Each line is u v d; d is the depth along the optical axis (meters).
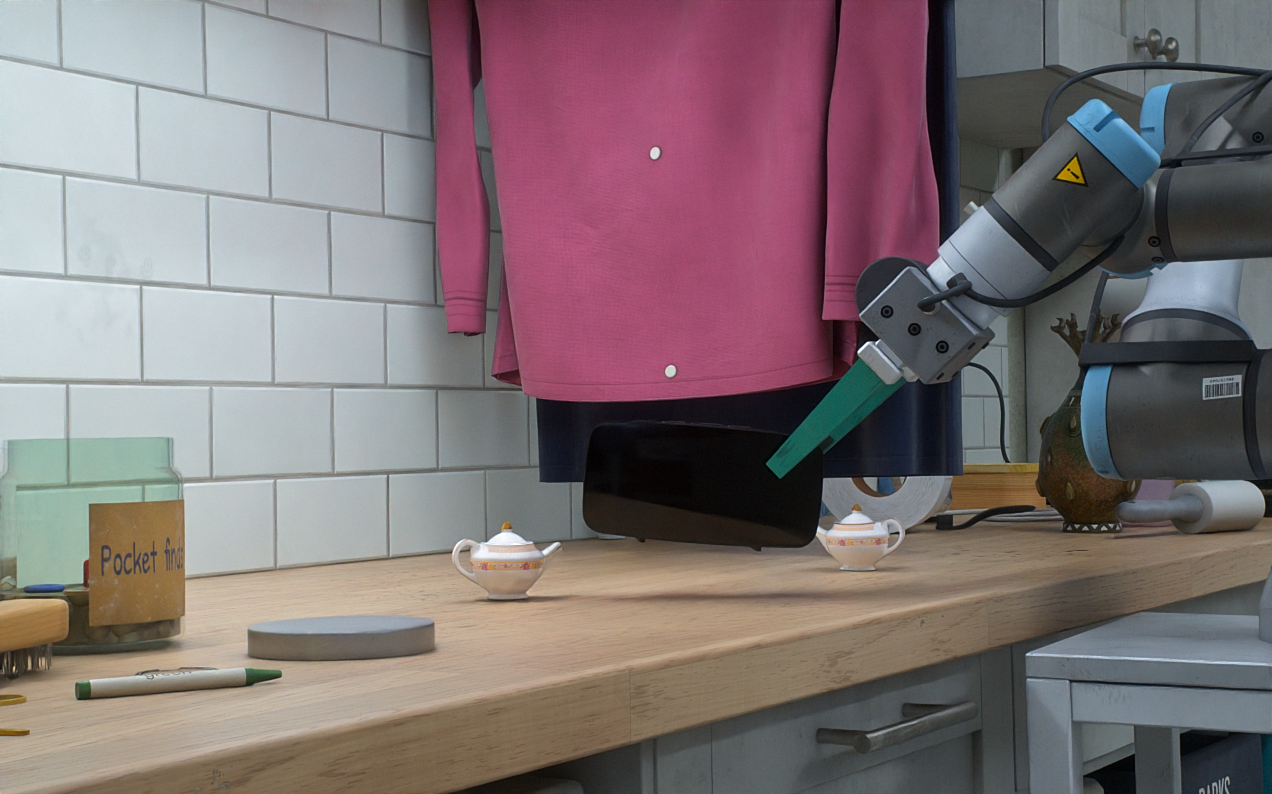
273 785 0.777
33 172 1.541
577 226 1.839
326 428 1.816
